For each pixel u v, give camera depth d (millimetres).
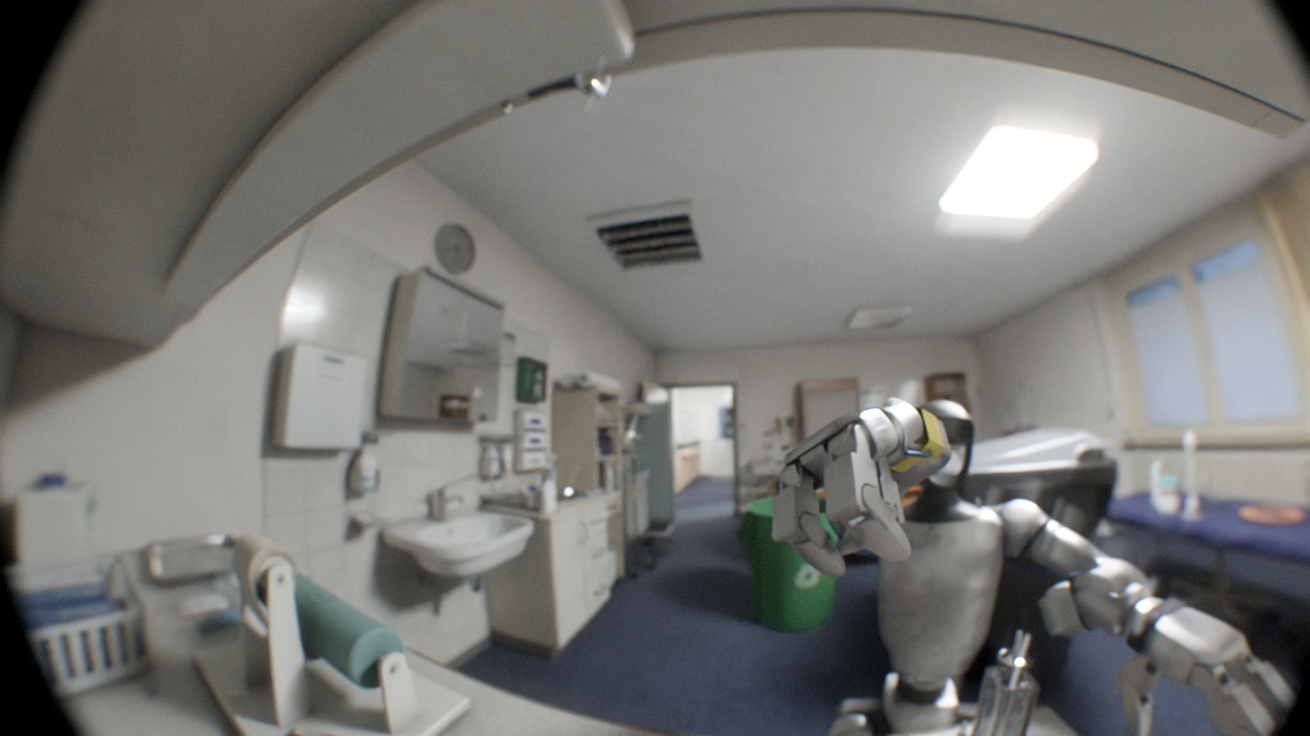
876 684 1125
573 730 294
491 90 97
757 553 1937
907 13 80
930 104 1012
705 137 1352
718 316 3839
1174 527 714
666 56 112
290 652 199
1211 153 592
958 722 348
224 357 583
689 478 7959
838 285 2941
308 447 836
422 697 278
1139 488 1597
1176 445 1340
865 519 180
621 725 311
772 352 5207
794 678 1284
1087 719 512
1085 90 687
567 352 2834
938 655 378
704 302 3413
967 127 1074
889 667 1222
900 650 413
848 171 1505
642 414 4024
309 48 69
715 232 2157
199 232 118
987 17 70
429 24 66
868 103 1077
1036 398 3176
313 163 105
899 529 175
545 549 1556
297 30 60
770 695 1183
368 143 106
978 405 4351
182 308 245
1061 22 59
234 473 584
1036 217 1558
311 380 794
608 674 1372
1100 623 157
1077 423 2495
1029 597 848
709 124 1276
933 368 4619
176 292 171
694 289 3091
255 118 85
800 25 94
